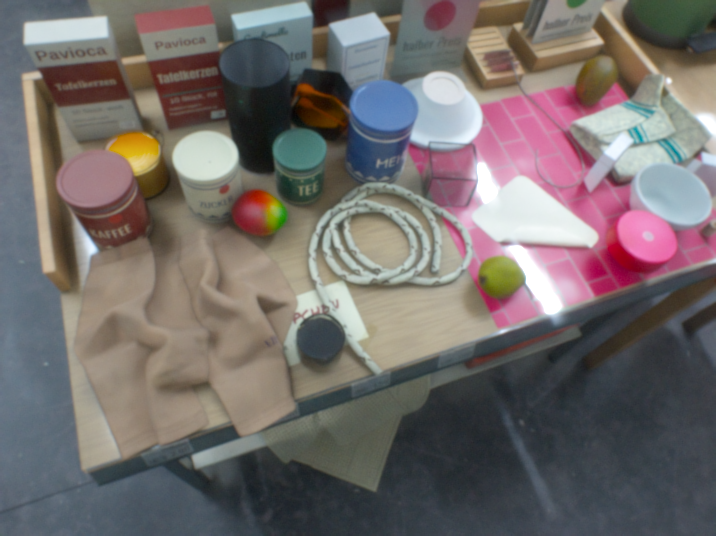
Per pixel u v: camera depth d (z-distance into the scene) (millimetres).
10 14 2111
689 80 1144
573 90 1107
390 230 899
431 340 811
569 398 1572
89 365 739
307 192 872
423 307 836
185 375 717
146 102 982
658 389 1613
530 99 1077
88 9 2167
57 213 831
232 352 748
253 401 732
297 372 767
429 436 1481
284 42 901
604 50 1170
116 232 777
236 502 1356
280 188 881
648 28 1171
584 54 1139
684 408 1592
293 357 777
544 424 1528
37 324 1526
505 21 1175
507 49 1108
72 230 842
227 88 777
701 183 922
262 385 745
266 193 843
